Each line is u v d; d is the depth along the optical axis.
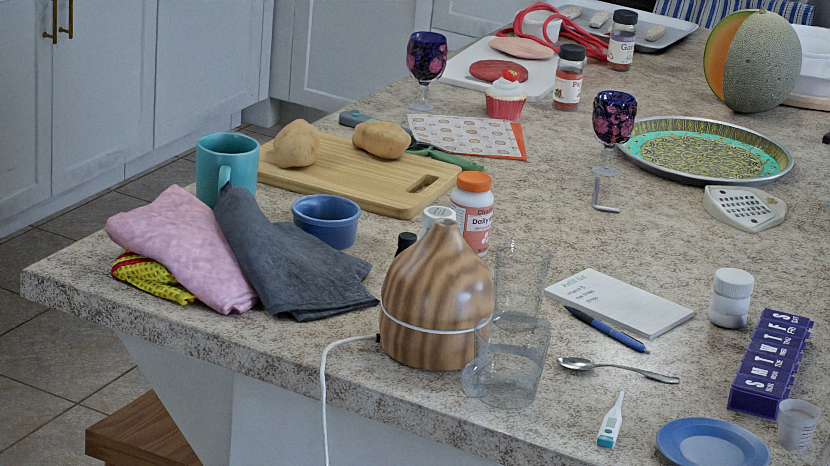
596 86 2.843
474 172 2.120
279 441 1.902
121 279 1.964
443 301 1.791
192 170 4.752
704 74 2.802
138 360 2.012
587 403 1.795
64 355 3.668
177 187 2.047
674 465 1.691
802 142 2.669
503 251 2.154
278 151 2.297
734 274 2.002
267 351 1.840
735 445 1.726
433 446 1.800
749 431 1.739
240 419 1.920
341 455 1.865
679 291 2.089
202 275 1.921
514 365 1.862
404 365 1.838
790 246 2.259
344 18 4.855
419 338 1.808
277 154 2.299
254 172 2.158
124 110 4.394
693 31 3.226
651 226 2.280
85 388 3.541
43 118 4.075
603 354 1.907
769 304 2.077
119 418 2.234
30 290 1.979
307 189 2.264
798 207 2.399
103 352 3.697
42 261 1.999
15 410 3.431
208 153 2.126
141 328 1.914
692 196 2.400
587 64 2.958
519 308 2.000
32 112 4.042
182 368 1.982
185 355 1.973
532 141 2.555
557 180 2.410
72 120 4.198
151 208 1.995
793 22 4.107
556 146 2.544
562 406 1.784
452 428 1.749
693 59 3.048
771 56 2.684
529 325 2.045
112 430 2.197
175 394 2.001
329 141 2.422
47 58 4.027
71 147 4.225
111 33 4.250
